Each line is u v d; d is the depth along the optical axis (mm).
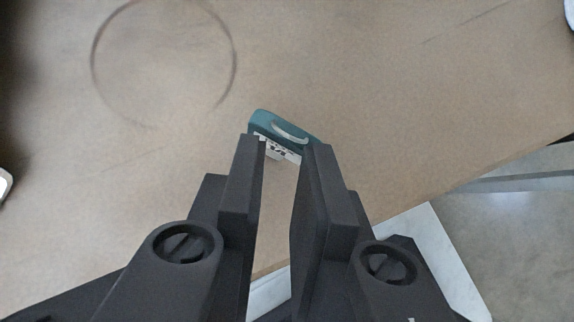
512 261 1132
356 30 175
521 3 190
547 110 184
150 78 158
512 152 178
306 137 105
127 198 150
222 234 59
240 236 60
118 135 153
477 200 1143
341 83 170
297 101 166
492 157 176
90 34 157
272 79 166
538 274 1139
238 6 168
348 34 174
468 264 1111
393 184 167
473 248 1120
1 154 146
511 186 623
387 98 172
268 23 169
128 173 152
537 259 1145
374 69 173
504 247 1135
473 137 176
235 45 165
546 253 1153
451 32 182
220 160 158
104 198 149
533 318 1117
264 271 155
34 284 141
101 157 151
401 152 169
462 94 178
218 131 159
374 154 168
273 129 105
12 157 146
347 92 170
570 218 1181
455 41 181
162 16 162
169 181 153
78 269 144
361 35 175
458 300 938
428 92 175
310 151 89
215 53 163
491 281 1114
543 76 186
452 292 938
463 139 175
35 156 147
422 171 170
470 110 177
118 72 156
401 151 170
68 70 154
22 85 150
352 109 169
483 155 175
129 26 160
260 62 166
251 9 169
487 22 186
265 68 166
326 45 171
